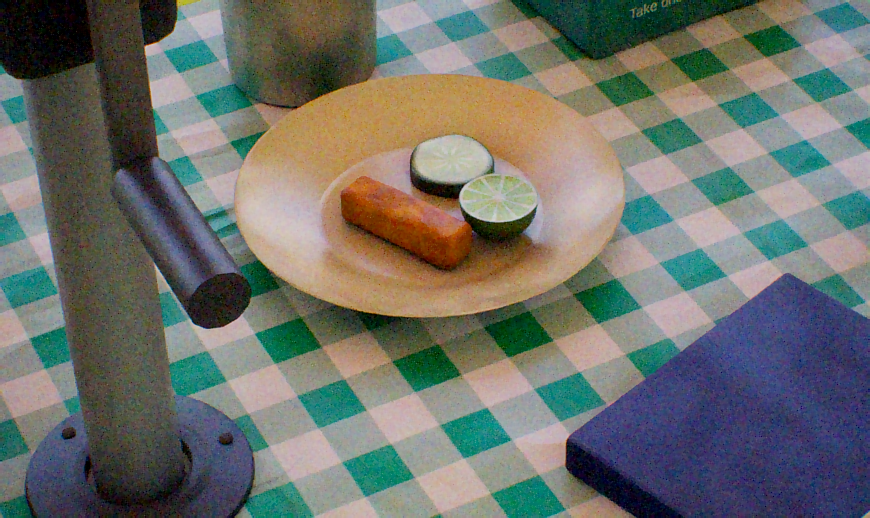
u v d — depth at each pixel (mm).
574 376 1015
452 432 988
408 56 1223
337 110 1153
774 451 942
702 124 1166
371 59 1198
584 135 1127
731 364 986
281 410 1003
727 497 921
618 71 1207
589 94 1190
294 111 1146
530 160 1130
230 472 966
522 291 1033
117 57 743
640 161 1142
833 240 1088
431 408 1001
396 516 949
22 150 1165
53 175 838
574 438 952
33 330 1051
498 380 1014
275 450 983
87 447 976
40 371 1028
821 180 1126
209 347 1038
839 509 913
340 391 1012
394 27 1246
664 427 955
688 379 979
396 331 1043
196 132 1173
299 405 1005
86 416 930
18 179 1145
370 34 1185
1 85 1214
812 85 1192
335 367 1025
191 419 993
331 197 1116
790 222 1100
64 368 1029
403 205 1077
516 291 1034
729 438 949
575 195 1099
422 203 1077
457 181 1109
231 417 1001
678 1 1218
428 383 1014
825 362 985
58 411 1006
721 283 1064
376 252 1081
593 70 1208
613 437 952
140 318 890
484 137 1147
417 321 1048
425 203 1077
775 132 1159
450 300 1035
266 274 1079
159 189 757
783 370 982
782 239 1089
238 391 1014
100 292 873
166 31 789
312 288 1037
